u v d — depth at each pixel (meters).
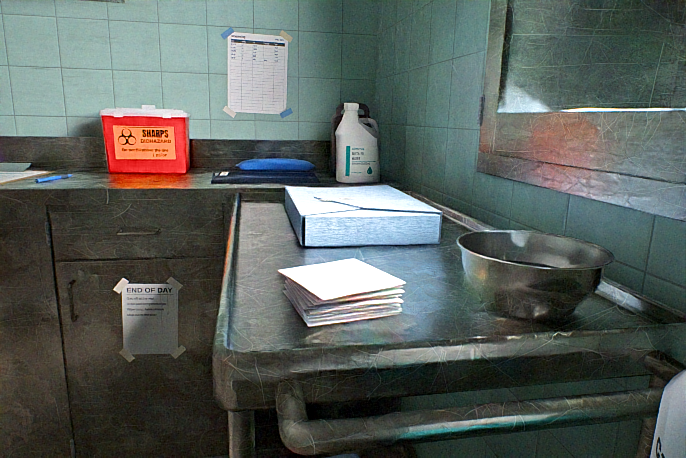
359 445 0.325
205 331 1.322
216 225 1.264
